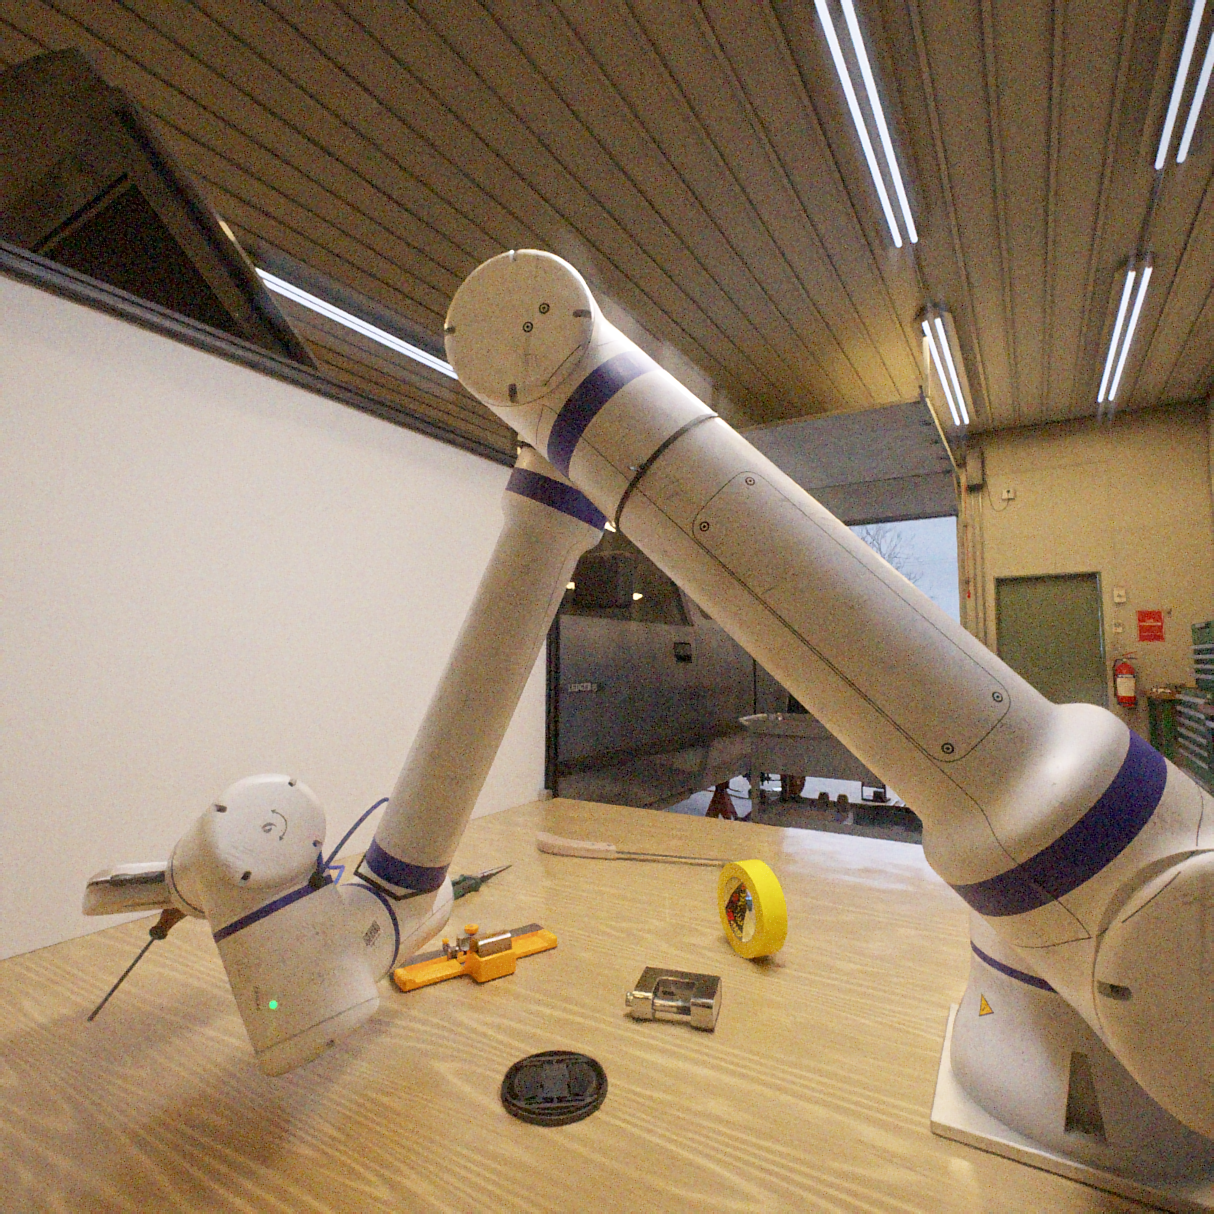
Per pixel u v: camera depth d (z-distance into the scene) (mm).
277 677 1214
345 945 587
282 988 546
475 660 670
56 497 943
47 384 939
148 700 1032
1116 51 2694
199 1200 489
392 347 5121
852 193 3509
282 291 4304
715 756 3228
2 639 887
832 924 997
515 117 3006
